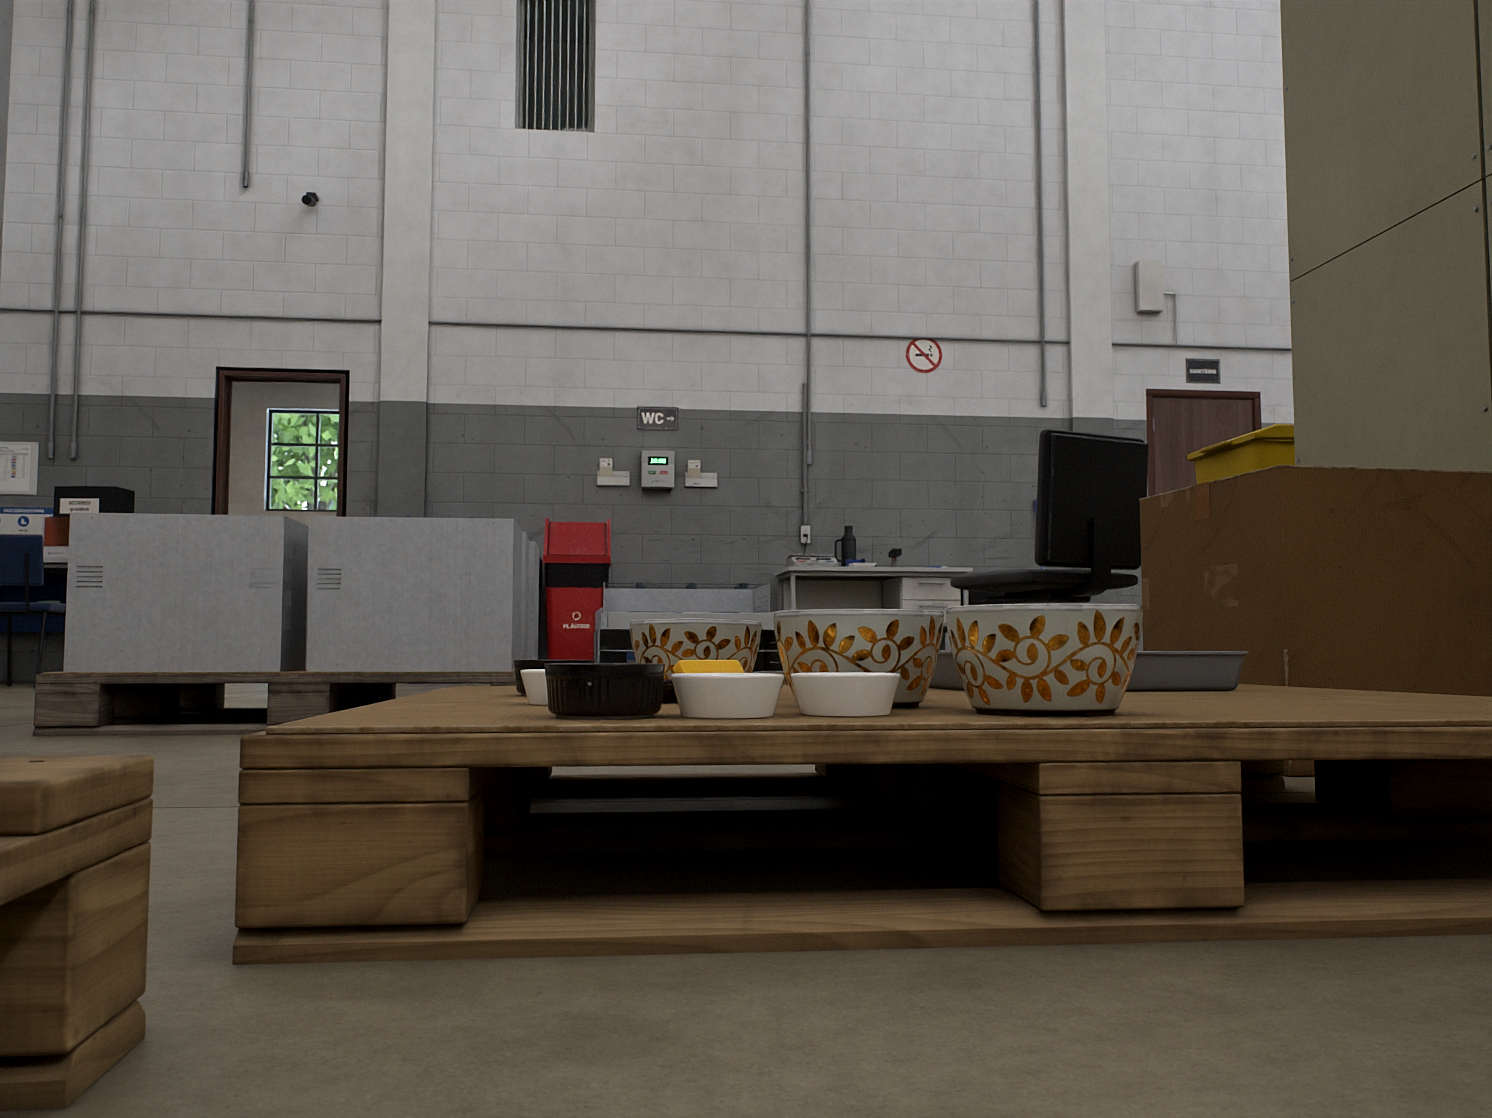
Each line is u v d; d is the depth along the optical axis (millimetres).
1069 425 8911
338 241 8391
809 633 1057
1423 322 3026
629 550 8467
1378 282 3203
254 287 8301
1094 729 862
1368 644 2018
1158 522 2385
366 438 8314
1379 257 3200
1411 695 1402
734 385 8641
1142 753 858
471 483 8375
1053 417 8901
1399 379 3115
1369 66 3250
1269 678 2029
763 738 832
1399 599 2035
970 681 967
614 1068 592
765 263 8734
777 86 8842
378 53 8520
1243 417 9092
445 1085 568
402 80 8475
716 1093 558
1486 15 2820
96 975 571
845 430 8711
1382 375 3183
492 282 8494
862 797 1696
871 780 1748
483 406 8423
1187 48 9244
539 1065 596
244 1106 542
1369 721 889
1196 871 855
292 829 797
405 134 8449
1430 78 3009
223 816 1497
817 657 1055
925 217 8900
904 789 1269
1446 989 731
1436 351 2978
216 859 1187
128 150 8271
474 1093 558
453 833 807
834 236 8809
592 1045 626
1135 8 9218
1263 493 2053
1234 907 866
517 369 8470
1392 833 1319
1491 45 2803
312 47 8469
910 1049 620
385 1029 652
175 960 798
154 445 8148
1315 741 871
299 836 797
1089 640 920
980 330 8885
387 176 8413
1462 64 2897
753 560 8564
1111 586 4065
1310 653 1997
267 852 794
